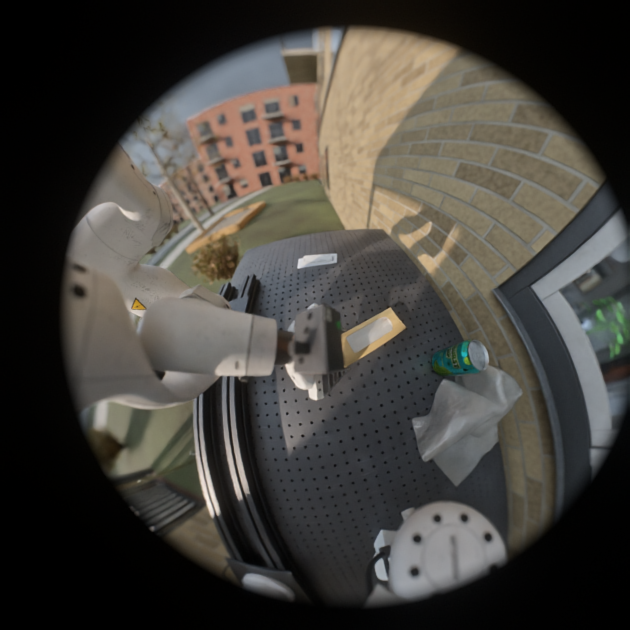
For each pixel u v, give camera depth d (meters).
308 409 0.201
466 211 0.249
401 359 0.259
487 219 0.199
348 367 0.248
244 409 0.174
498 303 0.239
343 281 0.366
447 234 0.357
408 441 0.172
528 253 0.129
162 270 0.077
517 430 0.134
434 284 0.503
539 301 0.134
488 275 0.255
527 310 0.163
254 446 0.147
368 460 0.155
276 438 0.164
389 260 0.434
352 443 0.173
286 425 0.181
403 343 0.278
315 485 0.122
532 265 0.131
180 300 0.058
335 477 0.135
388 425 0.191
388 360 0.258
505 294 0.220
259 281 0.357
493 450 0.124
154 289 0.065
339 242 0.484
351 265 0.406
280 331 0.141
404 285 0.372
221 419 0.159
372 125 0.375
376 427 0.189
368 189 0.825
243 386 0.197
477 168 0.143
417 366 0.251
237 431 0.133
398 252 0.469
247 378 0.100
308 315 0.116
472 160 0.139
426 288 0.373
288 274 0.377
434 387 0.226
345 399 0.216
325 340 0.100
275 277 0.370
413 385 0.230
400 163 0.396
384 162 0.495
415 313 0.321
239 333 0.089
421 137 0.216
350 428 0.188
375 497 0.111
